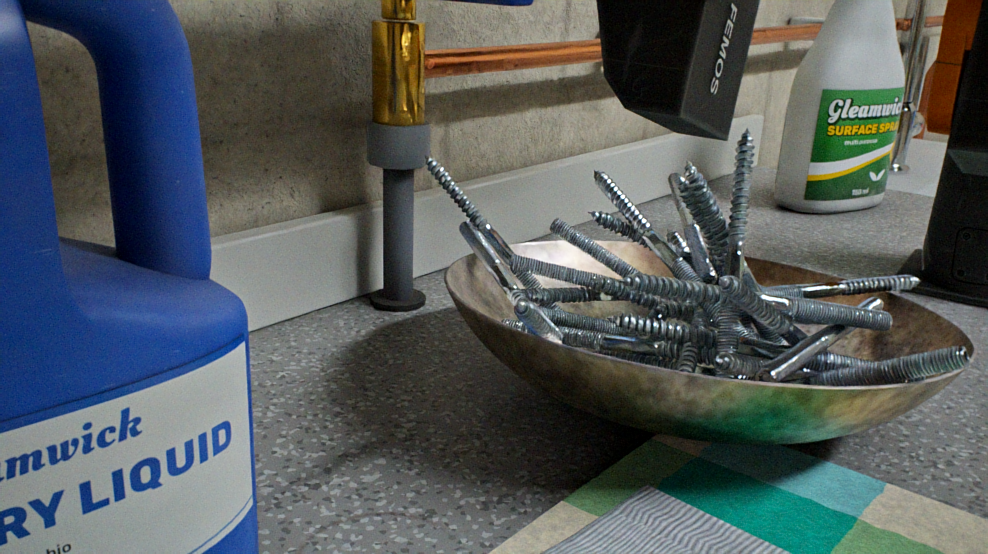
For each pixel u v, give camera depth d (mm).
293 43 459
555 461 355
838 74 702
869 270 606
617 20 152
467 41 559
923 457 373
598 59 601
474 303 414
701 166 820
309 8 461
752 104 911
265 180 466
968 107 124
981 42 124
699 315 372
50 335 191
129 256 236
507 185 600
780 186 749
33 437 194
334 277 498
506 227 611
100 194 399
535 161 646
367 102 507
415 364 434
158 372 212
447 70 487
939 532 315
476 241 435
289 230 466
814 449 375
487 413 390
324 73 478
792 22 921
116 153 227
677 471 345
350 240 500
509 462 353
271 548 297
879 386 298
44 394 193
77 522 206
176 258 237
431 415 387
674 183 471
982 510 337
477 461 353
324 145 490
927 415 409
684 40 146
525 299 295
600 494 327
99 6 208
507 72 596
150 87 221
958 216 547
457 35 551
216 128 436
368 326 477
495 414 390
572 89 660
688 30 146
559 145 664
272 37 448
